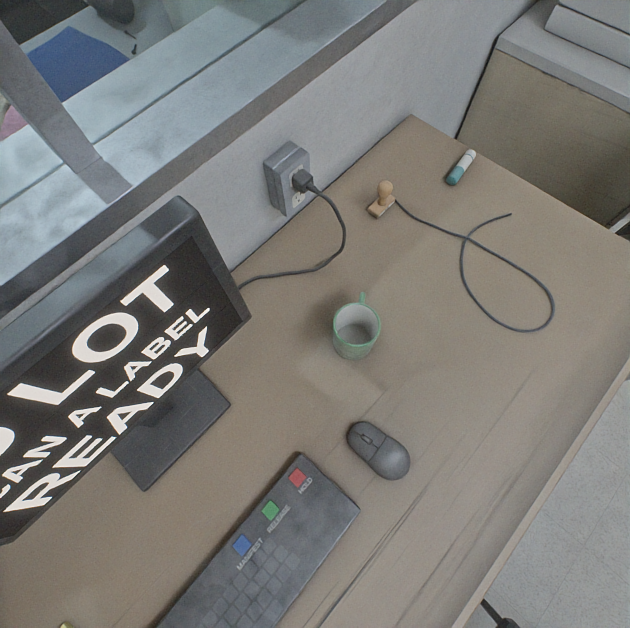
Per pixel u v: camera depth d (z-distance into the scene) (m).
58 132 0.420
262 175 0.639
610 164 1.031
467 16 0.821
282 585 0.528
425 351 0.672
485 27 0.927
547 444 0.605
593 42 0.942
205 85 0.522
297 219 0.792
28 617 0.540
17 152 0.485
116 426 0.490
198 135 0.486
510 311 0.696
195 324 0.471
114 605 0.542
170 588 0.548
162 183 0.486
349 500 0.567
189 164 0.499
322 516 0.559
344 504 0.564
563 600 1.119
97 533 0.578
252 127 0.548
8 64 0.351
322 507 0.564
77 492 0.602
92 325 0.332
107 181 0.461
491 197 0.797
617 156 1.005
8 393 0.310
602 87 0.921
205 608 0.520
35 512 0.477
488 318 0.692
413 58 0.764
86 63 0.705
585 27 0.933
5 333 0.300
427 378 0.653
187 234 0.350
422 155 0.848
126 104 0.512
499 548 0.553
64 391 0.363
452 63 0.919
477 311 0.698
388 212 0.791
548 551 1.168
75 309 0.308
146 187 0.471
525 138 1.147
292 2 0.588
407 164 0.839
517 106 1.097
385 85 0.750
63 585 0.553
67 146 0.437
